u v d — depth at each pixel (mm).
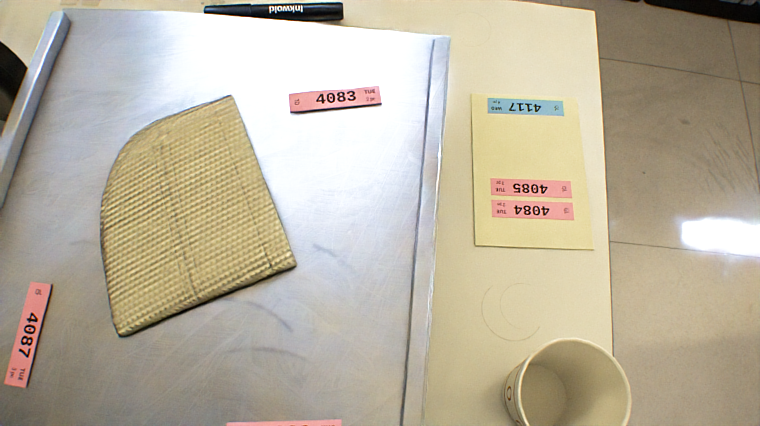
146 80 389
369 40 405
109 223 343
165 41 401
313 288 340
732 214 1395
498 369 395
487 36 496
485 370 395
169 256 333
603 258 426
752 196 1415
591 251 428
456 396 388
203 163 354
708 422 1212
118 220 343
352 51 401
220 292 332
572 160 453
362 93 387
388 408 317
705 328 1289
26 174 362
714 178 1430
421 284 328
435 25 499
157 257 334
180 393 316
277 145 373
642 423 1211
